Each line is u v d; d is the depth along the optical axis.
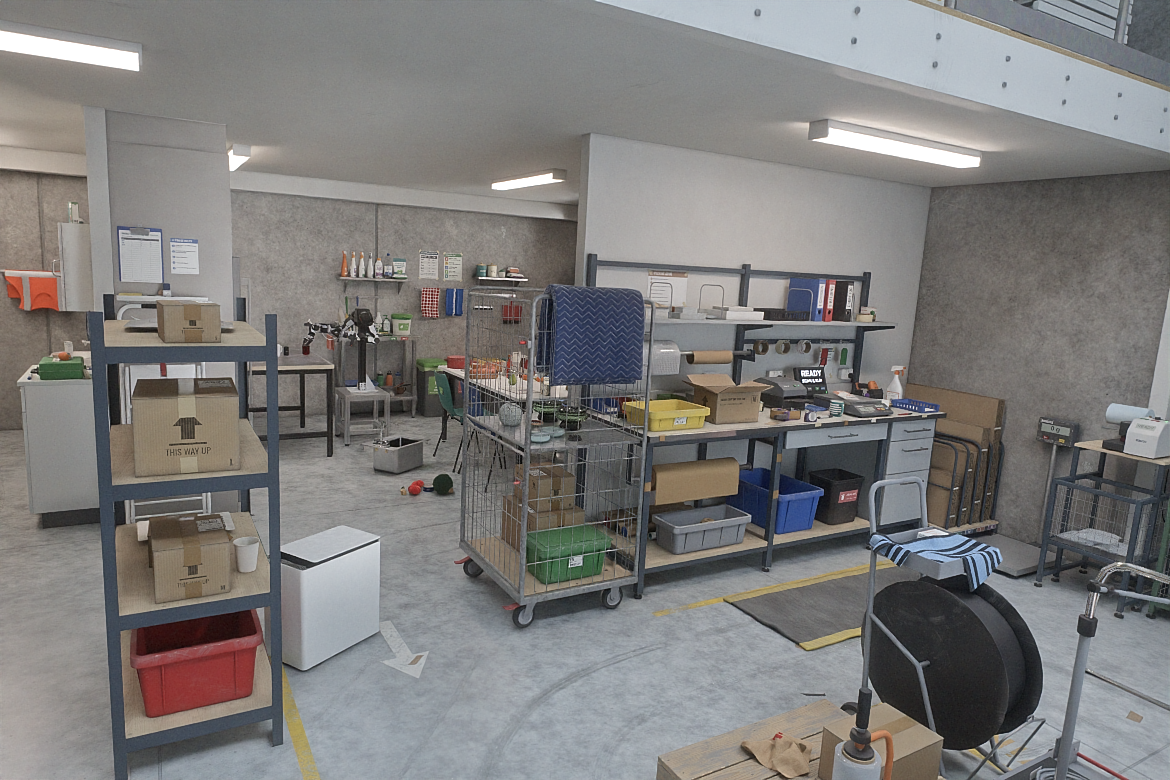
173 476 2.363
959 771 2.700
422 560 4.333
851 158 4.538
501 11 2.241
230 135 4.966
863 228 5.365
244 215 7.413
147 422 2.320
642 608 3.869
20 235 6.561
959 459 5.104
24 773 2.433
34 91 3.843
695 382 4.354
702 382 4.376
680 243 4.587
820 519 4.814
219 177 4.554
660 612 3.834
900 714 2.505
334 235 7.869
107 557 2.271
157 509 4.695
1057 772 1.952
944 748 2.611
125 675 2.735
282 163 6.373
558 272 9.261
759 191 4.828
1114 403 4.442
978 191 5.341
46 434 4.425
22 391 4.333
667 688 3.136
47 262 6.689
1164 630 3.944
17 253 6.572
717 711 2.990
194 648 2.491
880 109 3.229
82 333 6.910
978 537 5.266
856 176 5.241
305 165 6.427
